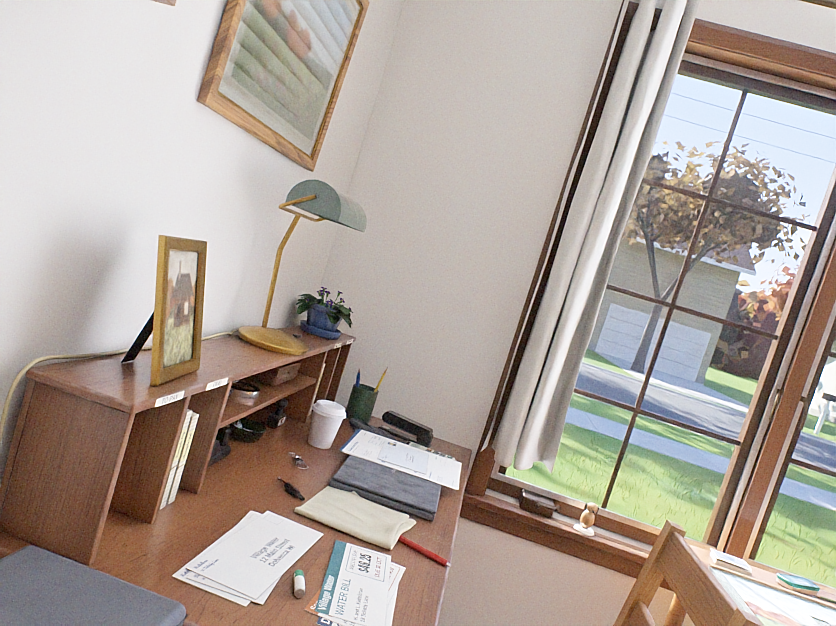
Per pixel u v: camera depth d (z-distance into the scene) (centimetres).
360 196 193.0
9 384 78.0
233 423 140.0
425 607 92.5
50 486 78.1
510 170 187.0
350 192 193.4
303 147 144.3
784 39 176.2
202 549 89.5
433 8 188.1
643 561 182.4
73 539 78.0
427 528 121.0
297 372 162.8
